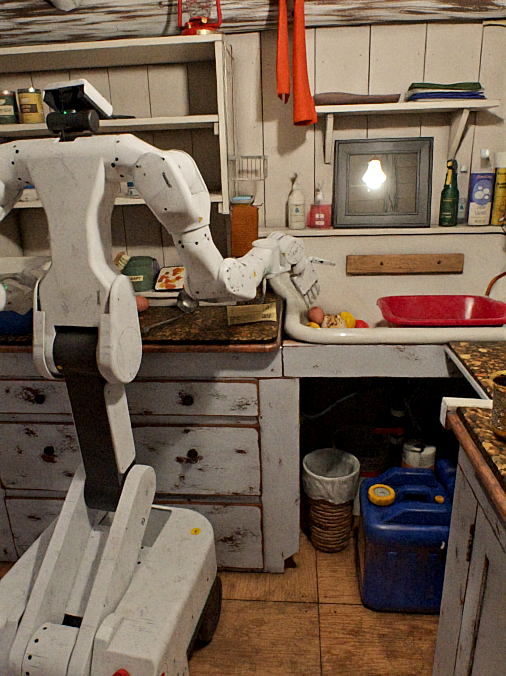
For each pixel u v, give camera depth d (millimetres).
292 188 2003
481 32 1777
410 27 1791
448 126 1884
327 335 1543
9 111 1737
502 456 882
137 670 1128
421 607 1641
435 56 1814
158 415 1666
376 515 1622
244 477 1713
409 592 1627
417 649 1540
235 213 1691
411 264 1914
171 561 1405
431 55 1814
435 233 1912
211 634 1574
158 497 1783
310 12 1699
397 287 1967
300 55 1591
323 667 1496
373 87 1863
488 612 943
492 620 923
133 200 1737
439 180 1947
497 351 1414
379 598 1655
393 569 1606
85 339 1216
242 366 1597
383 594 1647
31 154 1156
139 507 1381
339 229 1930
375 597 1657
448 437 2048
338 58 1843
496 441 929
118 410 1328
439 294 1959
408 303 1830
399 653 1530
